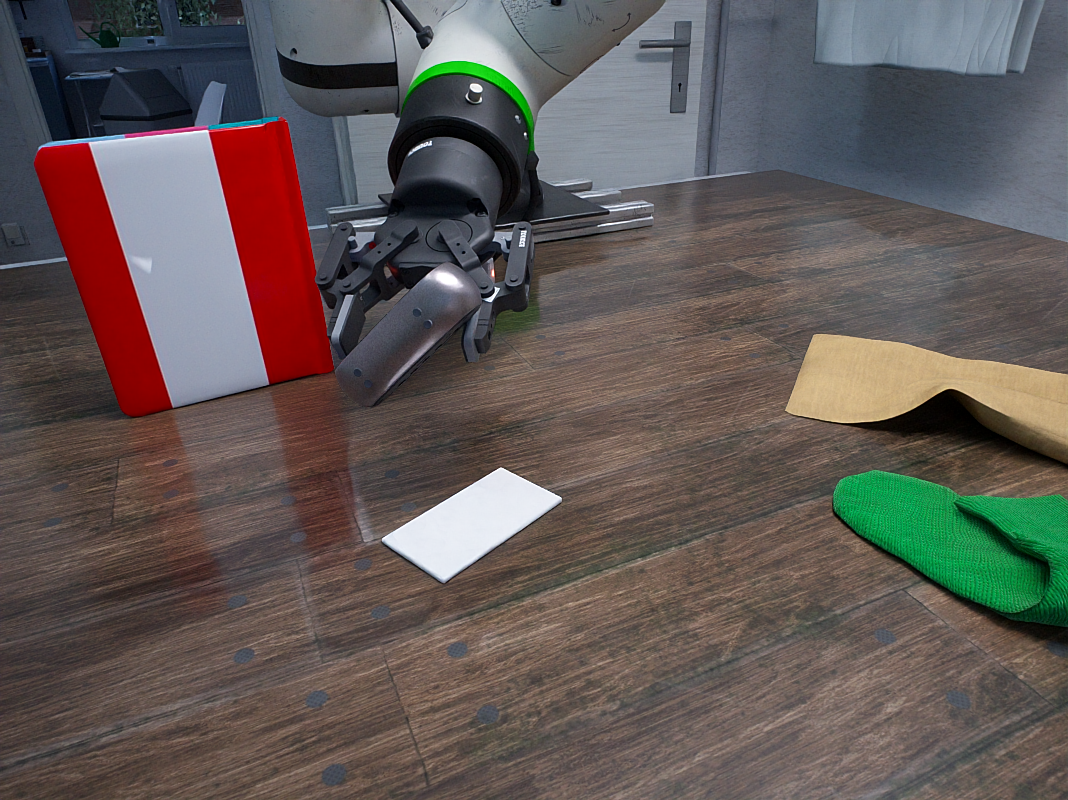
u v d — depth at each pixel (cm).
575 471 49.9
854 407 56.4
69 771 30.9
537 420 56.1
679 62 181.0
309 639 37.1
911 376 60.5
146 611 39.1
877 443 52.2
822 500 46.4
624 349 67.2
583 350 67.2
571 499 47.1
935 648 35.7
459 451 52.4
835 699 33.2
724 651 35.8
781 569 40.9
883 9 145.3
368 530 44.7
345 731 32.3
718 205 113.5
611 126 186.0
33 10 581.8
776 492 47.3
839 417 55.1
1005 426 49.9
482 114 51.9
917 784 29.6
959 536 41.7
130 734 32.4
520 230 49.0
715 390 59.8
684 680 34.3
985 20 128.7
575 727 32.2
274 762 31.1
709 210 110.9
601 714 32.8
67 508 47.4
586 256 92.1
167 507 47.3
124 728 32.7
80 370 65.8
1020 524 41.0
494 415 56.9
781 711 32.7
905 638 36.3
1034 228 163.4
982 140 169.7
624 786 29.8
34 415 58.5
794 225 102.6
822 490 47.3
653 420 55.7
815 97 211.3
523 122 55.7
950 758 30.5
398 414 57.4
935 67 138.2
